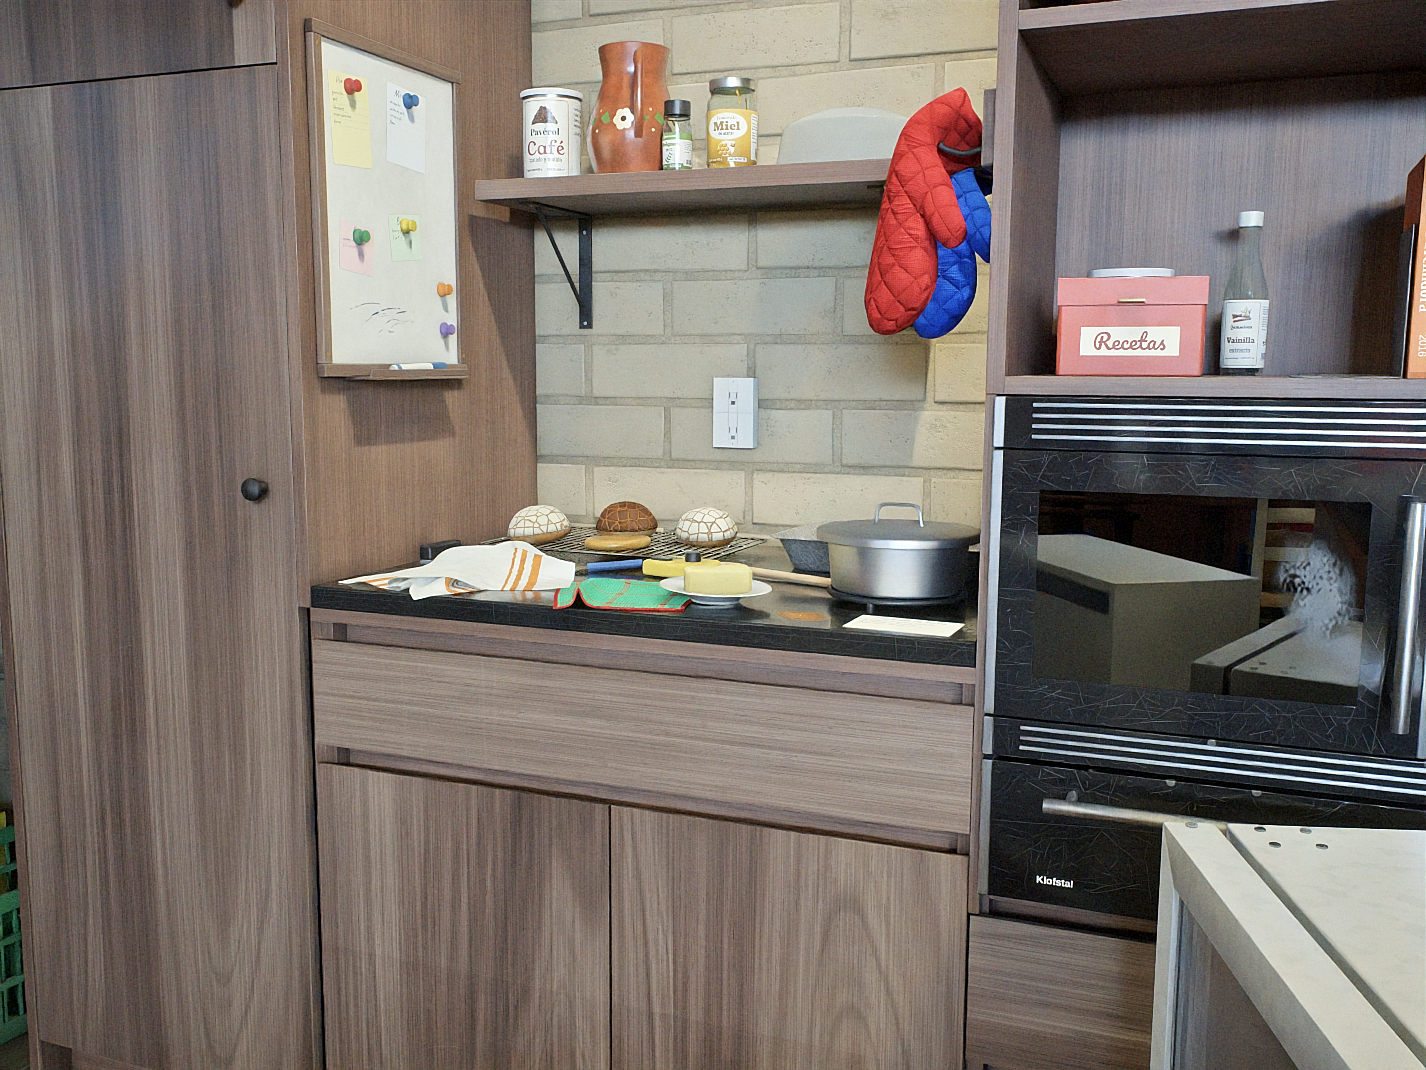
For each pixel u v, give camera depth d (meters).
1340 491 1.266
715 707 1.568
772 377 2.150
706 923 1.609
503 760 1.691
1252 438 1.289
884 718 1.489
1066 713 1.391
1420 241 1.280
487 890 1.726
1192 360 1.382
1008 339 1.399
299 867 1.842
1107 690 1.372
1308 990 0.779
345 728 1.781
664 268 2.198
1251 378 1.302
